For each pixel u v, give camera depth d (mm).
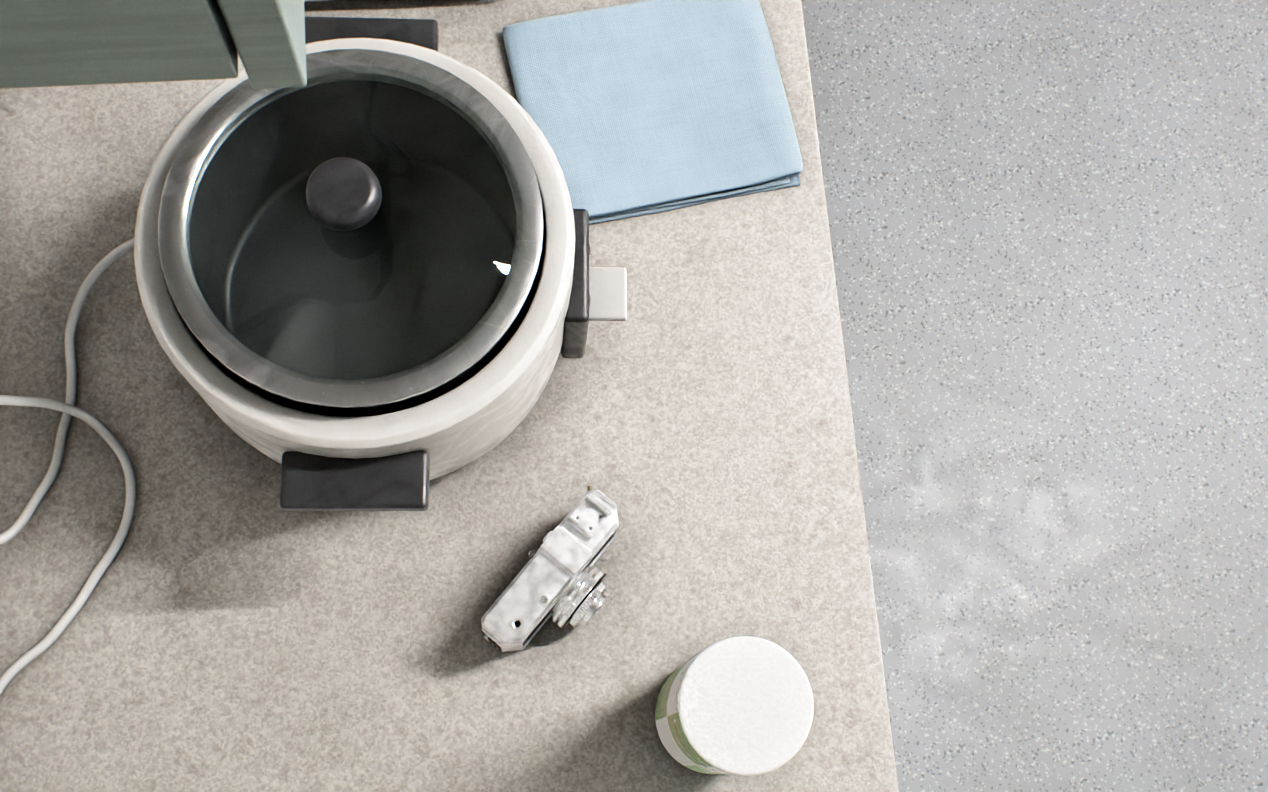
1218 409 1989
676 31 1053
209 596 940
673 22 1054
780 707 792
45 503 947
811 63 2075
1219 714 1886
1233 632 1914
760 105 1038
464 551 958
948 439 1952
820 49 2082
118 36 427
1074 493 1945
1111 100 2094
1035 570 1916
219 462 962
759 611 962
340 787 916
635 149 1029
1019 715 1867
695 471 982
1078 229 2041
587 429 984
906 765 1842
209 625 935
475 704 935
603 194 1015
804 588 968
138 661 927
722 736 786
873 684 955
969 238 2026
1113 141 2078
